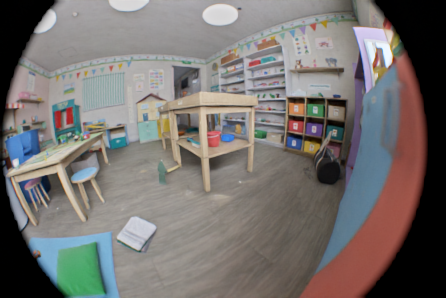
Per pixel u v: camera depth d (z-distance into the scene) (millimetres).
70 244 248
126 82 2521
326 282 99
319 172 907
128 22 1165
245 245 508
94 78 1950
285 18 1283
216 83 3462
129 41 1759
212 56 3337
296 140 1644
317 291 97
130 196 885
